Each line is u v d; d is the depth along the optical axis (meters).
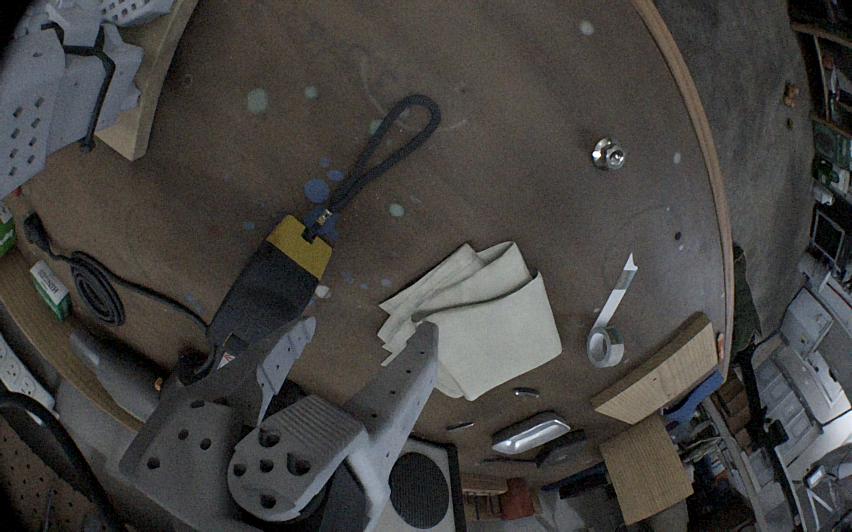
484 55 0.113
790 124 0.756
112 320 0.185
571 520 0.723
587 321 0.227
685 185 0.155
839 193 0.796
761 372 3.317
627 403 0.320
